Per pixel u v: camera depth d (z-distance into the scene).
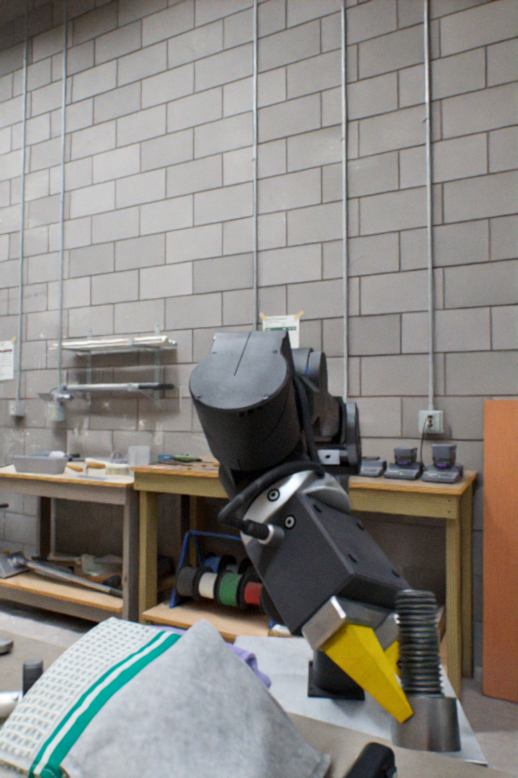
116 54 3.557
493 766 1.757
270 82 3.022
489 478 2.358
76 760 0.399
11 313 3.937
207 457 3.076
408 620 0.258
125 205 3.474
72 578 2.915
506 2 2.473
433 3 2.623
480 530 2.456
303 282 2.898
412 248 2.630
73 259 3.669
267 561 0.295
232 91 3.134
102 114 3.596
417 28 2.655
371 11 2.767
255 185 3.022
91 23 3.671
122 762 0.400
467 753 0.632
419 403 2.590
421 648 0.251
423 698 0.237
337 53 2.843
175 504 3.053
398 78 2.700
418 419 2.589
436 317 2.568
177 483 2.483
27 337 3.850
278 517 0.302
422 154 2.624
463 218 2.527
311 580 0.273
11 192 3.983
